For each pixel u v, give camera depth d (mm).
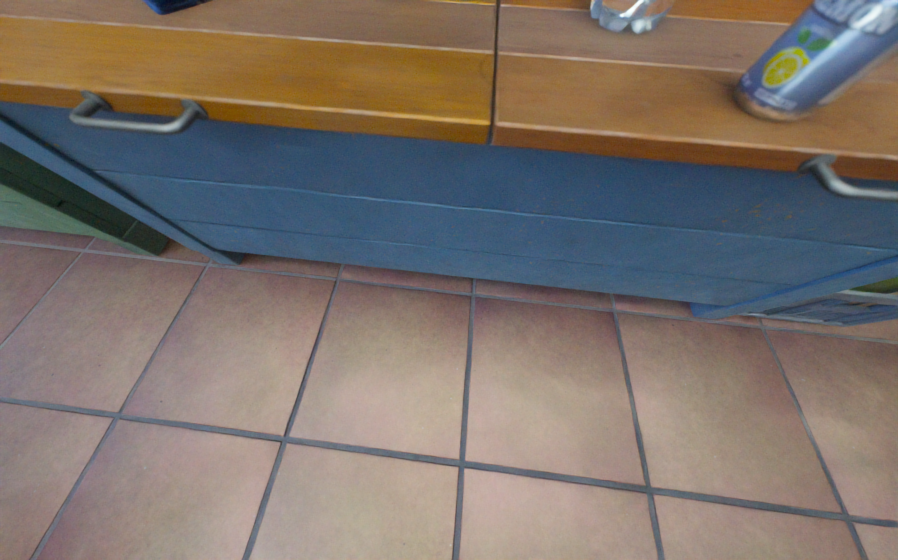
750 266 406
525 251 444
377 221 413
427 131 228
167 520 443
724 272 430
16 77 234
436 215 381
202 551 426
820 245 343
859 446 504
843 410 532
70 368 549
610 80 244
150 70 242
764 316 598
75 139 326
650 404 533
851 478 481
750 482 477
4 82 233
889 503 466
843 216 295
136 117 285
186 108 228
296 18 293
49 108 287
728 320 615
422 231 425
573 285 544
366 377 549
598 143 219
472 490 466
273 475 473
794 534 445
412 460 485
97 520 442
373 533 439
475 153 276
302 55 257
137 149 330
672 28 294
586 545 436
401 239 456
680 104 229
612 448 498
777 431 514
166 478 468
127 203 439
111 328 588
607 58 262
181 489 462
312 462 482
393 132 233
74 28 276
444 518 449
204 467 476
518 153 269
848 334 604
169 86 231
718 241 360
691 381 554
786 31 195
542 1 322
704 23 301
